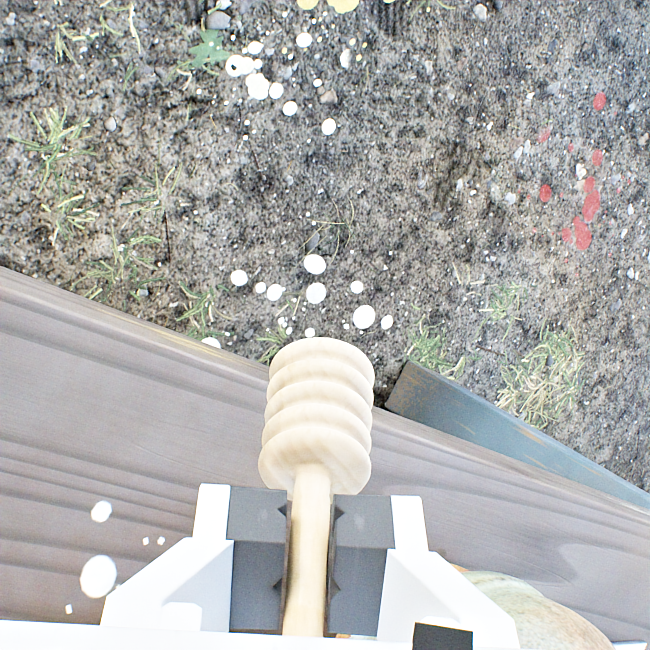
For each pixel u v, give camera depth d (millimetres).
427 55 1419
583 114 1599
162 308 1332
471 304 1601
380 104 1405
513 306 1648
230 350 1404
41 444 445
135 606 180
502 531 615
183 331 1358
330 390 231
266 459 227
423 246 1518
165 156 1270
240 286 1381
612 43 1584
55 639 162
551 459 1376
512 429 1425
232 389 486
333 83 1358
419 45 1408
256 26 1278
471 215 1547
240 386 488
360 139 1406
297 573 211
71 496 460
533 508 623
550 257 1657
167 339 477
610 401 1842
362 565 200
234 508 205
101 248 1264
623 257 1744
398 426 559
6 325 421
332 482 229
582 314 1736
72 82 1185
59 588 472
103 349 446
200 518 201
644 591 709
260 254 1381
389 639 203
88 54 1184
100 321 443
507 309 1644
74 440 453
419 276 1532
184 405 476
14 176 1184
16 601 462
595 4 1544
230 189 1329
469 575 555
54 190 1212
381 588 202
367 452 233
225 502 206
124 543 482
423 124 1451
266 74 1305
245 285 1384
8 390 430
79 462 457
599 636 534
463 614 184
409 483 564
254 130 1320
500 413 1447
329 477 227
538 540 634
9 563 455
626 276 1762
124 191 1257
